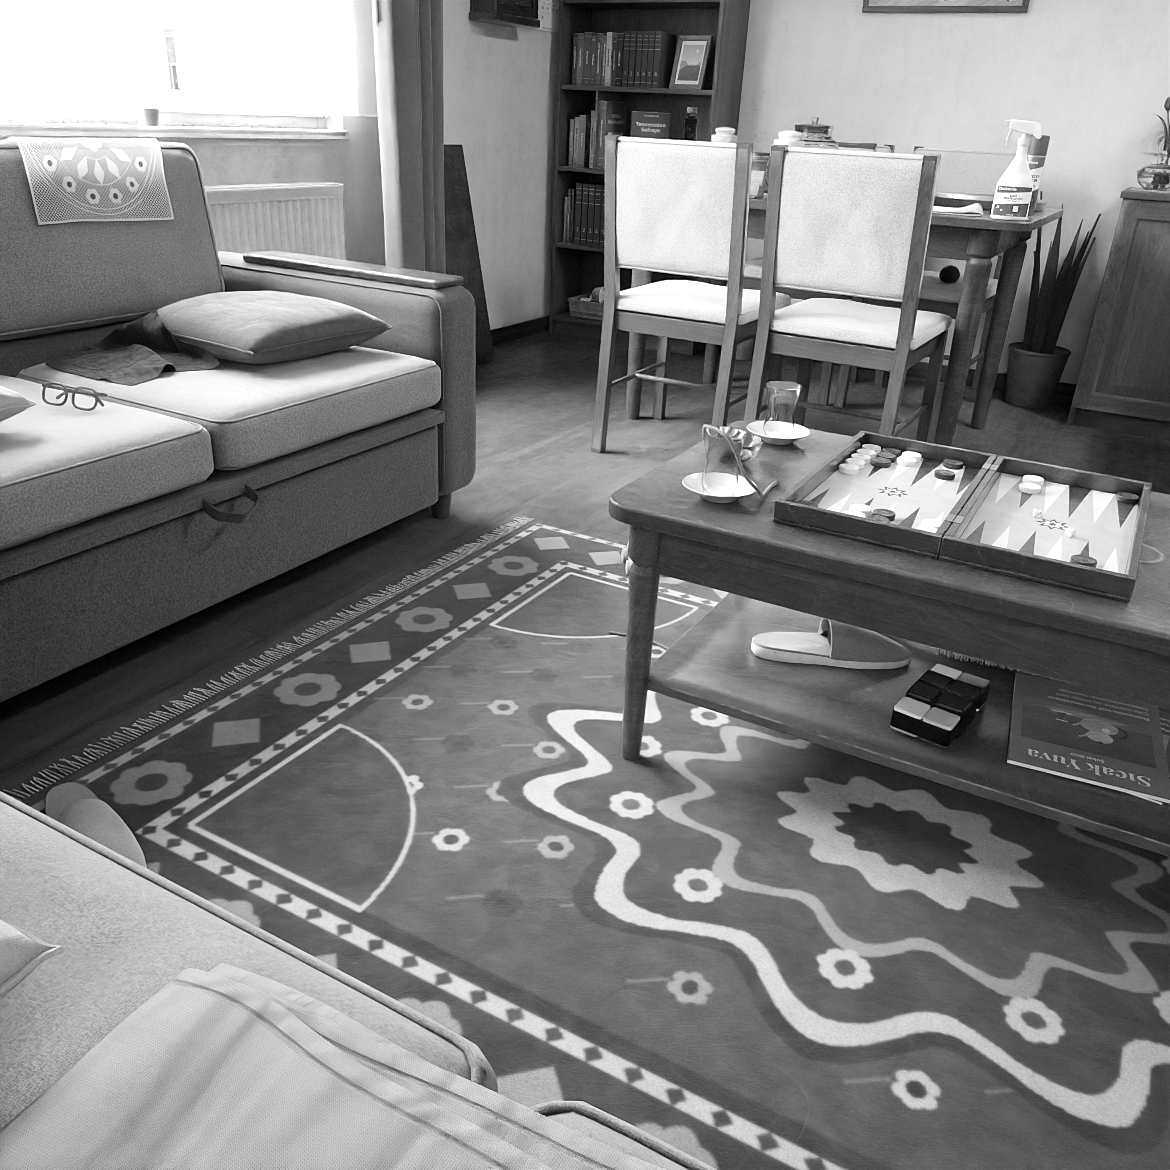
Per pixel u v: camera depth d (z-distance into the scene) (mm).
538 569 2345
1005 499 1541
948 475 1609
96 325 2314
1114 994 1256
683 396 3922
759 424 1821
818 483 1553
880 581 1301
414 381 2254
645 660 1583
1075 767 1427
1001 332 3530
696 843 1480
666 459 3182
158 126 2863
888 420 2745
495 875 1399
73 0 2549
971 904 1390
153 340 2207
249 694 1794
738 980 1248
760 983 1245
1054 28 3755
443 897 1355
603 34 4374
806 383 3293
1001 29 3837
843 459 1656
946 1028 1195
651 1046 1152
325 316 2205
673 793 1589
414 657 1942
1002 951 1313
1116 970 1292
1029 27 3792
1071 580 1253
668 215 2845
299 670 1878
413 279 2362
